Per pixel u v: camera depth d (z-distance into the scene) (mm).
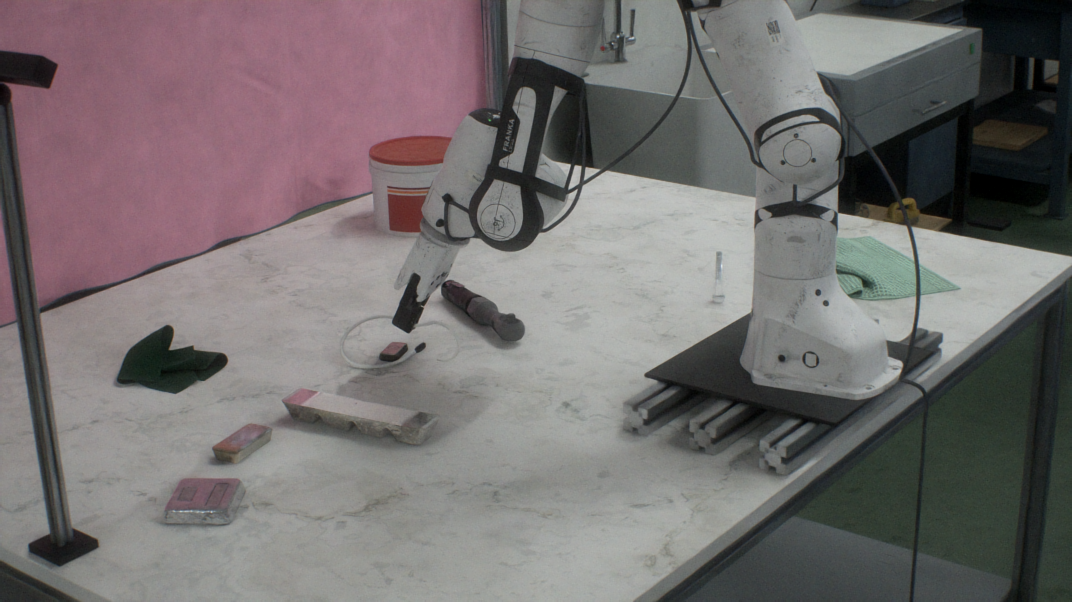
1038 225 5766
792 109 2010
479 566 1823
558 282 2704
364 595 1768
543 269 2768
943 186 5753
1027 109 6636
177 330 2543
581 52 2114
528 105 2099
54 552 1845
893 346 2278
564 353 2411
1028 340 4739
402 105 3276
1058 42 5683
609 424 2172
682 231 2943
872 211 5336
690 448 2094
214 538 1897
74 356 2450
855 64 4550
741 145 4201
